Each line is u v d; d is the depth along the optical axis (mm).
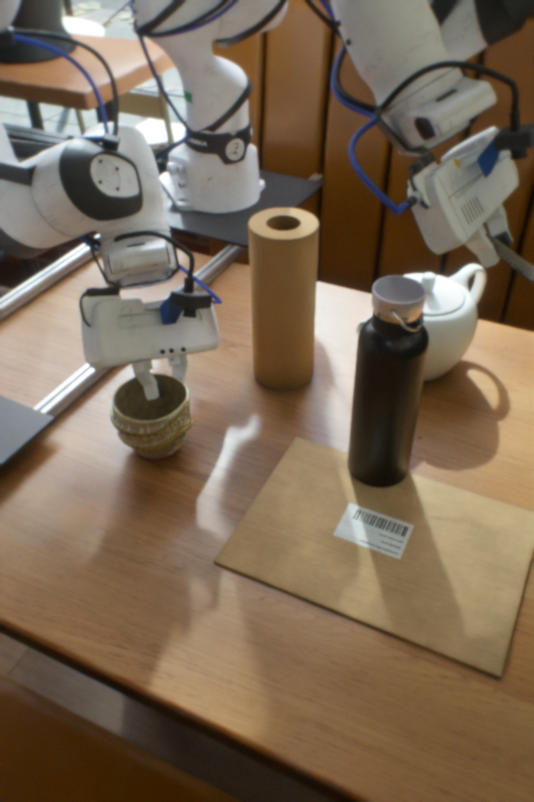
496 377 981
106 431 909
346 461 857
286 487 827
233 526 788
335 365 1007
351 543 764
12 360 1027
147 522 794
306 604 711
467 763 593
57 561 756
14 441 859
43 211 764
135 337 826
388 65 699
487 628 684
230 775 1305
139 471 854
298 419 921
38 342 1060
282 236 826
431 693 639
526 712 625
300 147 1494
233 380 984
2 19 721
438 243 703
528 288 1444
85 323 795
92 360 799
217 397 957
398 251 1526
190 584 731
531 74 1246
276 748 604
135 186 799
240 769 1312
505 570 734
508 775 585
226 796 845
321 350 1034
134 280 842
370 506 803
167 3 1092
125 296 1154
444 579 727
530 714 623
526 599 712
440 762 594
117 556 759
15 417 892
